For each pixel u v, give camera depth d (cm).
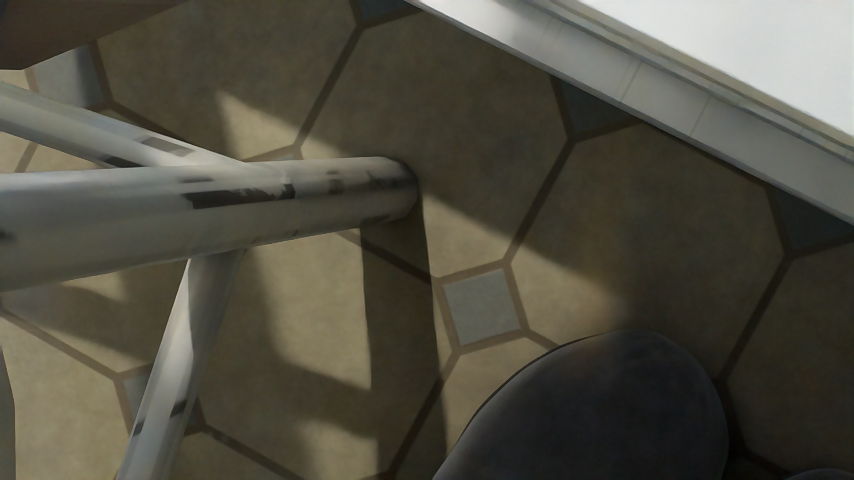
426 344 107.4
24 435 109.9
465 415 107.1
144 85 109.3
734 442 105.4
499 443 101.6
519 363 106.8
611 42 91.0
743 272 105.4
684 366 101.9
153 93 109.3
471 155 107.2
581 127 106.5
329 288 108.0
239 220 85.7
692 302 105.7
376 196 101.3
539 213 106.7
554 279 106.6
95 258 74.5
